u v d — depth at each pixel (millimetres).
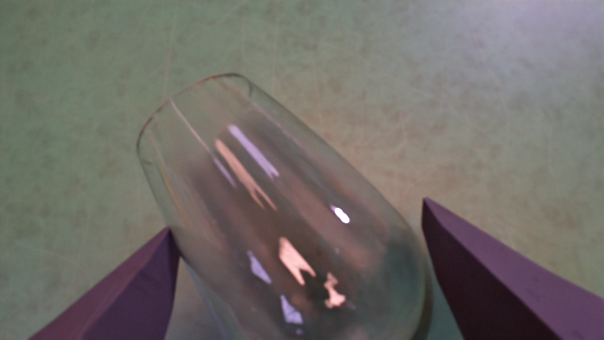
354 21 165
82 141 164
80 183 161
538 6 161
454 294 90
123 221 157
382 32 164
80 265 155
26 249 157
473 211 148
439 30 162
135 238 155
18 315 153
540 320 60
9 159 165
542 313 61
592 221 144
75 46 172
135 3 174
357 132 157
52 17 176
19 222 159
